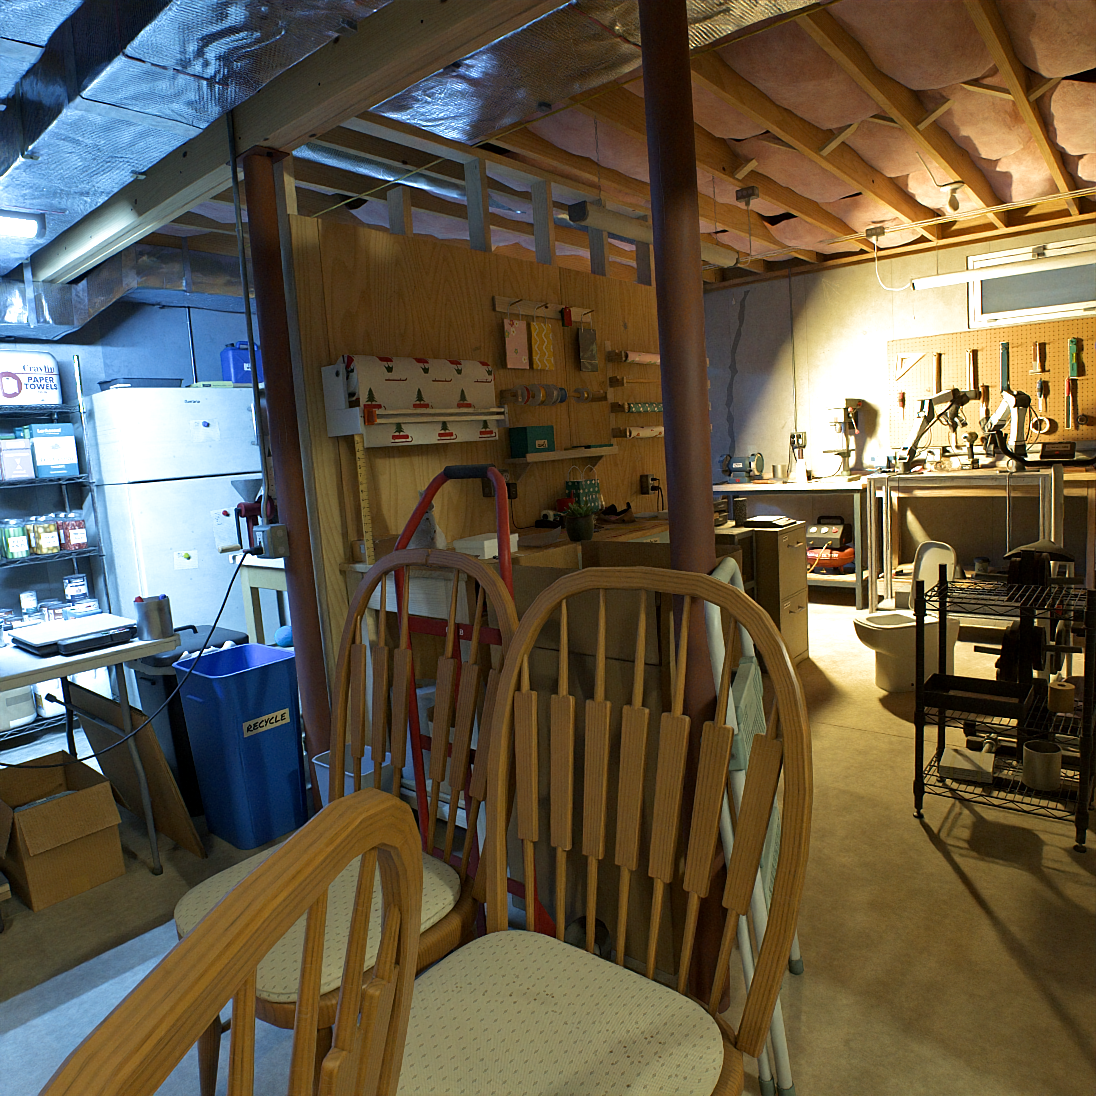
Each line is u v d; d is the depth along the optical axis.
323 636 2.512
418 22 1.702
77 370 3.565
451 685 1.489
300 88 2.007
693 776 1.538
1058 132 3.113
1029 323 4.605
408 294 2.675
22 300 3.349
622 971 1.096
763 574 3.821
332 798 1.661
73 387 3.952
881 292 5.135
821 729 3.114
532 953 1.140
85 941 1.984
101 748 2.684
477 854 1.679
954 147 3.529
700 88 2.757
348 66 1.873
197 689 2.421
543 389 3.087
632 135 2.911
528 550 2.477
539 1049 0.954
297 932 1.229
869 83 2.549
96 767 3.213
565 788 1.213
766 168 3.554
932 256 4.897
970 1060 1.413
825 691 3.558
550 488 3.308
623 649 1.690
